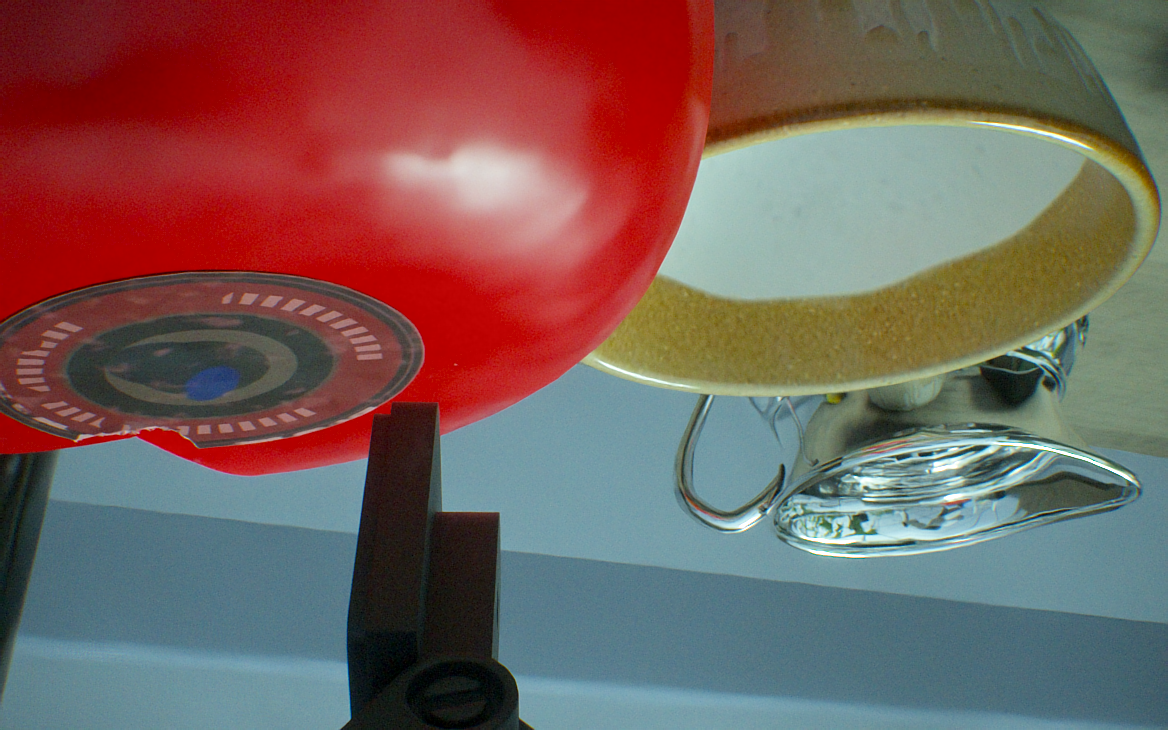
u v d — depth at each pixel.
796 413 0.510
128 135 0.253
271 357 0.300
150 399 0.309
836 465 0.488
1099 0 0.460
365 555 0.224
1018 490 0.538
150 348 0.293
